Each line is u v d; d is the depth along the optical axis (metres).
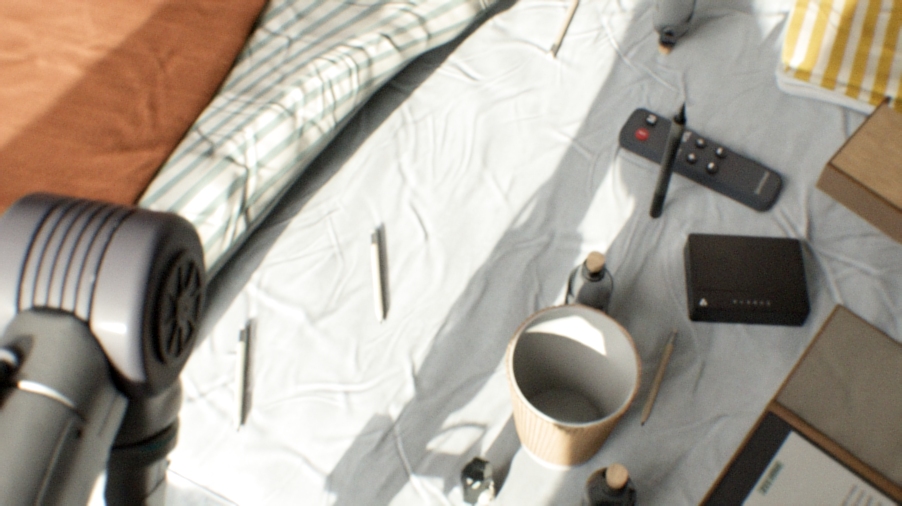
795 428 0.864
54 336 0.438
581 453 0.810
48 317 0.442
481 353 0.911
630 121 1.029
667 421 0.879
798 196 1.005
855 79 1.032
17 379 0.430
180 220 0.476
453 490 0.844
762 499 0.830
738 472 0.842
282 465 0.853
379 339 0.917
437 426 0.873
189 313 0.491
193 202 0.874
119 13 1.016
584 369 0.860
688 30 1.120
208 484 0.851
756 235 0.981
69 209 0.468
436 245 0.971
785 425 0.864
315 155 0.954
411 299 0.939
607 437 0.814
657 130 1.023
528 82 1.079
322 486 0.844
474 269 0.957
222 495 0.848
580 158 1.028
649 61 1.096
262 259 0.960
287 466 0.853
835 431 0.870
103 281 0.445
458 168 1.020
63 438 0.426
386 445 0.864
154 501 0.539
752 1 1.144
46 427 0.423
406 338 0.918
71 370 0.435
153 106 0.947
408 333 0.920
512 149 1.033
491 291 0.945
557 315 0.812
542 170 1.020
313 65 0.949
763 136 1.044
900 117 0.967
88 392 0.439
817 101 1.069
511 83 1.078
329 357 0.907
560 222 0.987
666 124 1.027
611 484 0.748
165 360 0.471
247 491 0.845
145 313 0.448
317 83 0.930
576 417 0.876
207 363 0.902
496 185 1.009
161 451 0.522
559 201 1.000
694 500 0.842
